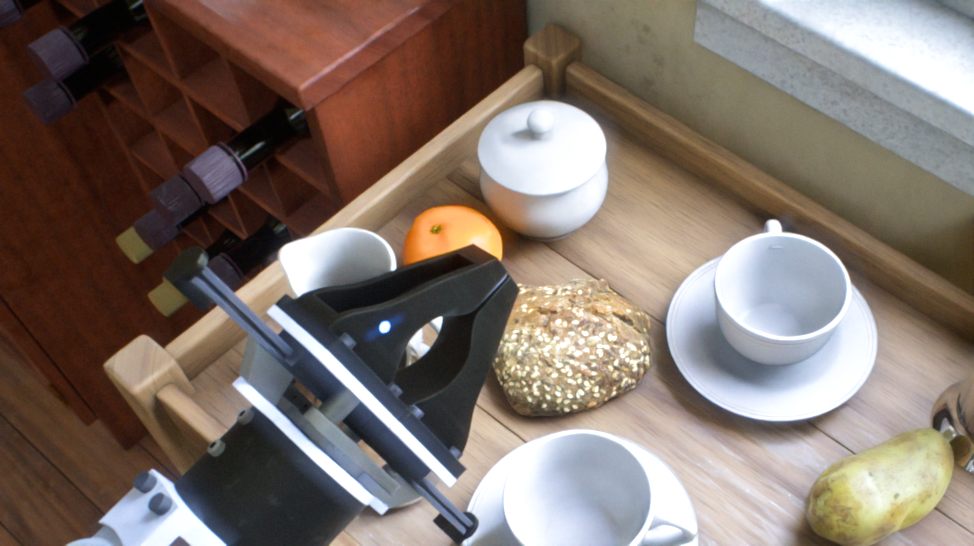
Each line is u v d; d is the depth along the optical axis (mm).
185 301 1165
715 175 782
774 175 858
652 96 893
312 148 889
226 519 355
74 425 1599
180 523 350
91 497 1538
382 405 370
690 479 666
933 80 647
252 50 752
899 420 688
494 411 692
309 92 742
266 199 999
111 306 1389
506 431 684
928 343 719
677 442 680
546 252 760
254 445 361
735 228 771
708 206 782
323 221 986
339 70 752
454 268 398
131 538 349
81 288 1333
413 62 826
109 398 1484
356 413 380
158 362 663
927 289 712
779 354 655
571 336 671
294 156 884
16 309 1274
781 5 682
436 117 888
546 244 764
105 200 1284
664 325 728
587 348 671
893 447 634
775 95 796
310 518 366
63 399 1416
